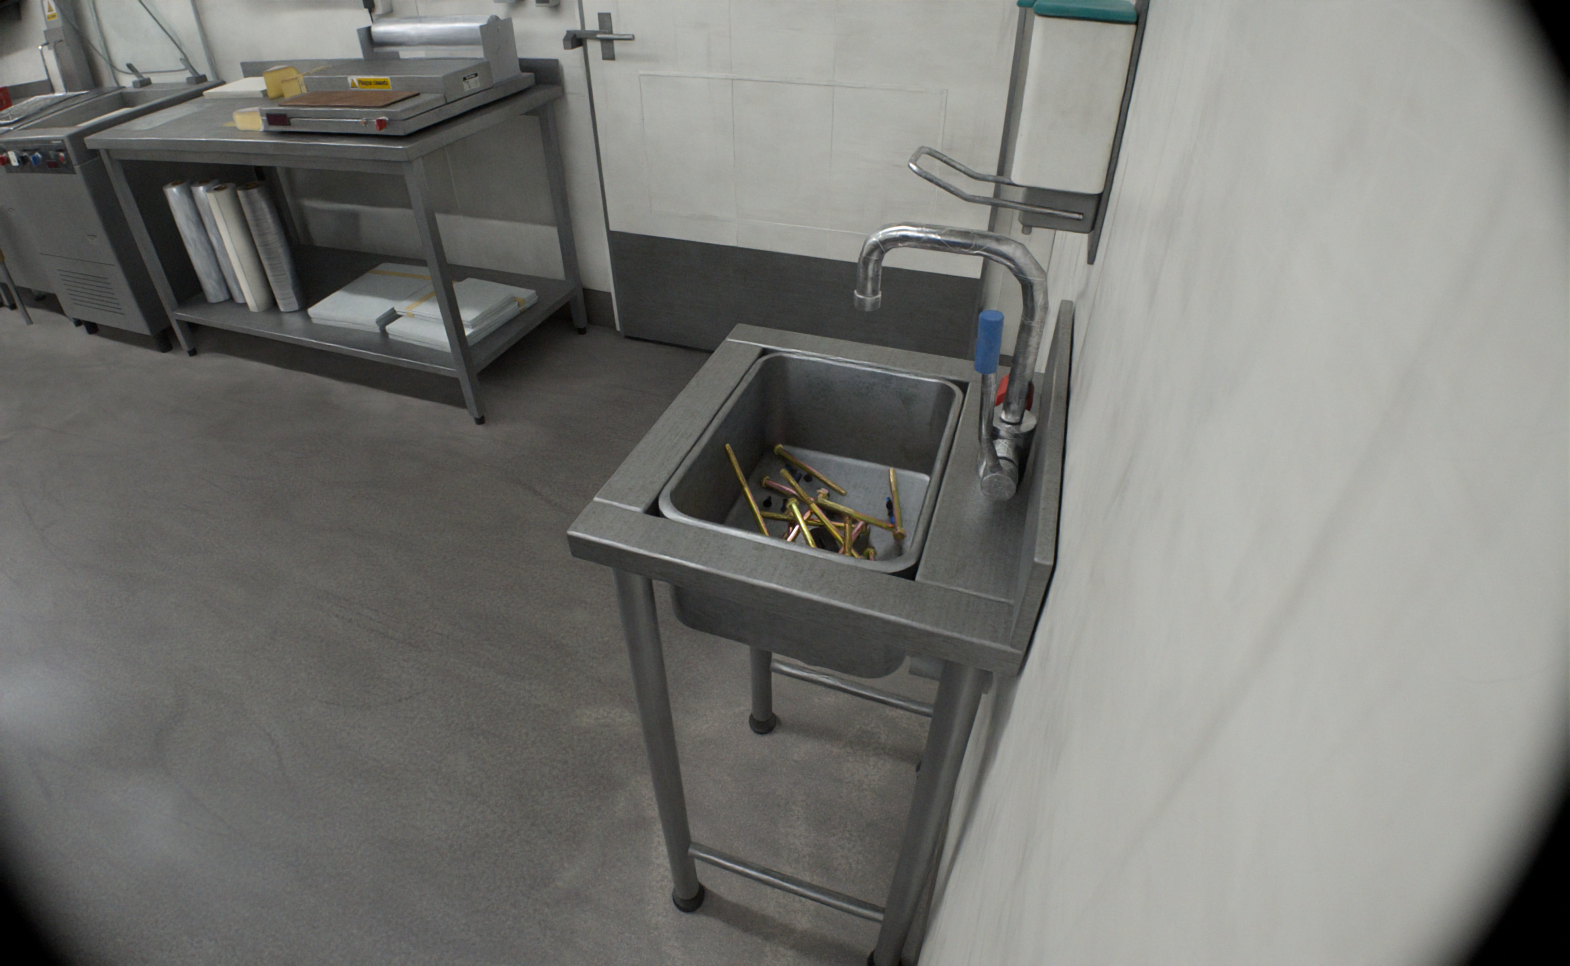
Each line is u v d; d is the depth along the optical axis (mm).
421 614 1765
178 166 2681
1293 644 134
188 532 1991
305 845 1308
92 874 1218
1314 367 150
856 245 2299
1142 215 451
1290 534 147
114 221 2495
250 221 2420
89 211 2436
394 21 2211
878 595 645
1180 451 254
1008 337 2358
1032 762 440
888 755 1466
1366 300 130
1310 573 133
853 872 1284
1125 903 194
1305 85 180
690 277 2570
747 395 929
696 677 1619
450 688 1599
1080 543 448
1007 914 385
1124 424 379
